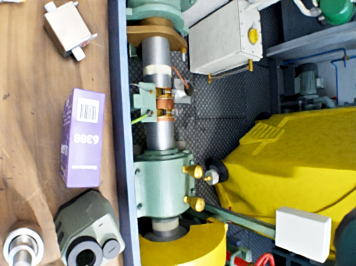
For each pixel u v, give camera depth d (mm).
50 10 251
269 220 1343
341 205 907
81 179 211
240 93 1874
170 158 913
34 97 258
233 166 1410
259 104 2067
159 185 887
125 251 322
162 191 889
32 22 251
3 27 229
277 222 854
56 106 275
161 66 932
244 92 1911
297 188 1090
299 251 776
